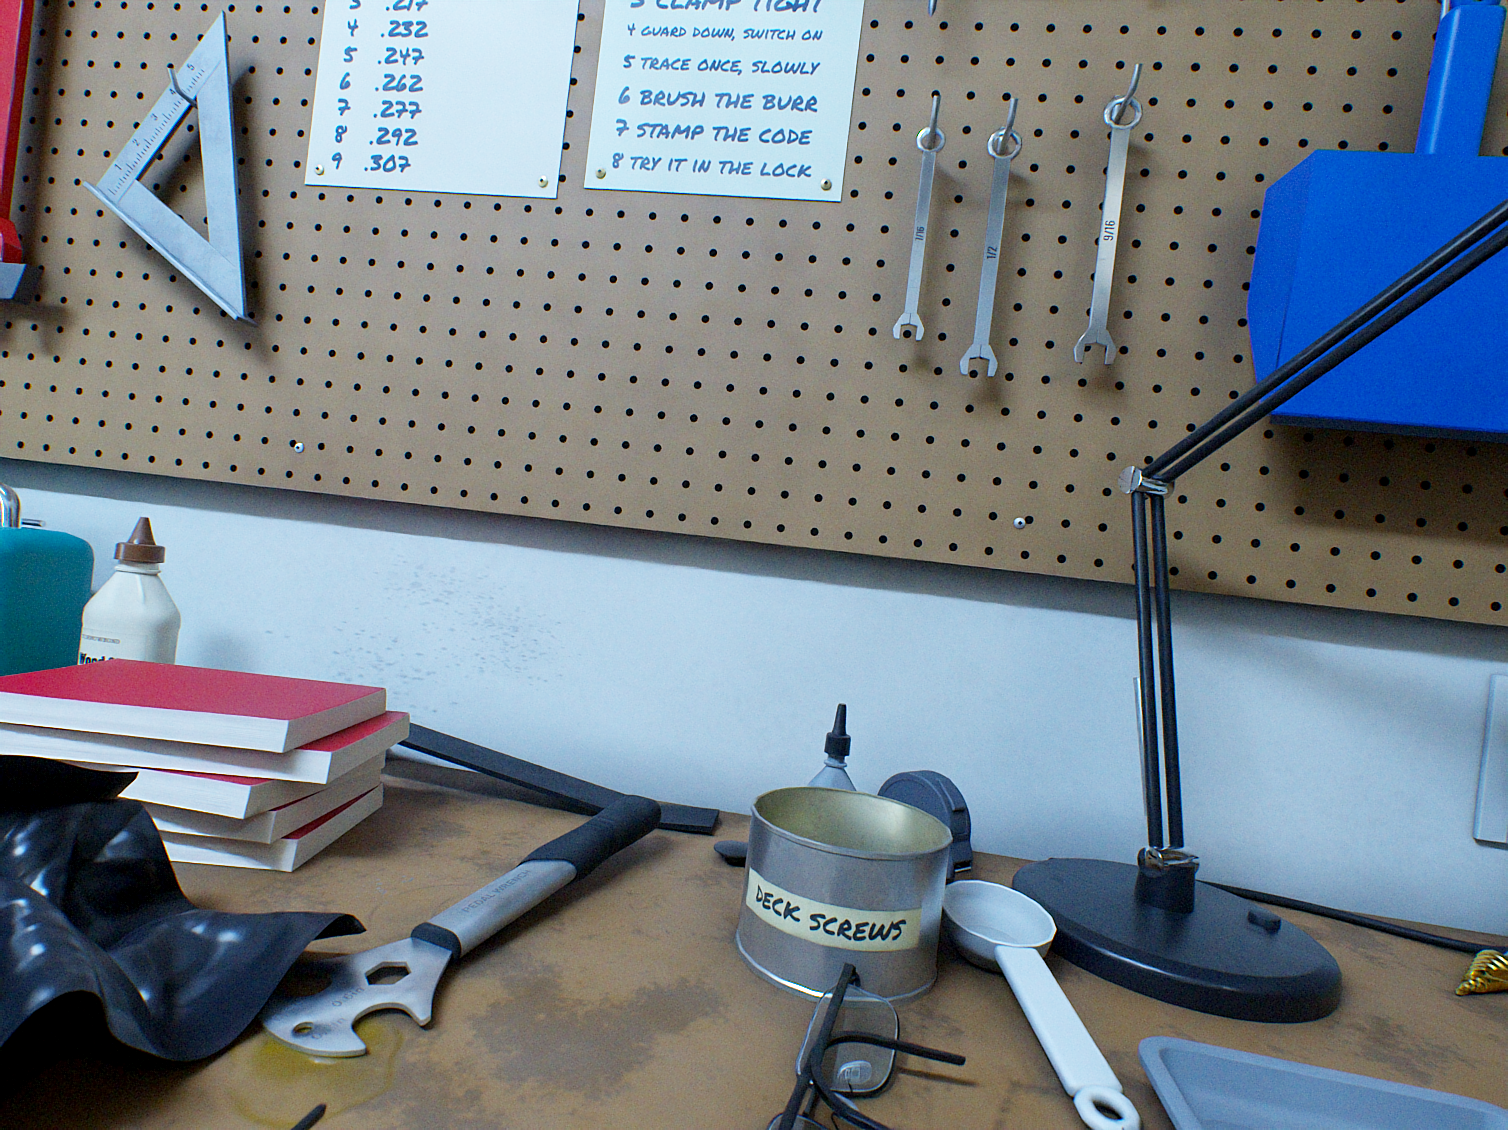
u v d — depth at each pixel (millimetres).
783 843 357
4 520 593
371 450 621
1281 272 496
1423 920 538
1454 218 465
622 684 614
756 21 585
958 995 364
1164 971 382
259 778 405
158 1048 247
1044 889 462
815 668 595
